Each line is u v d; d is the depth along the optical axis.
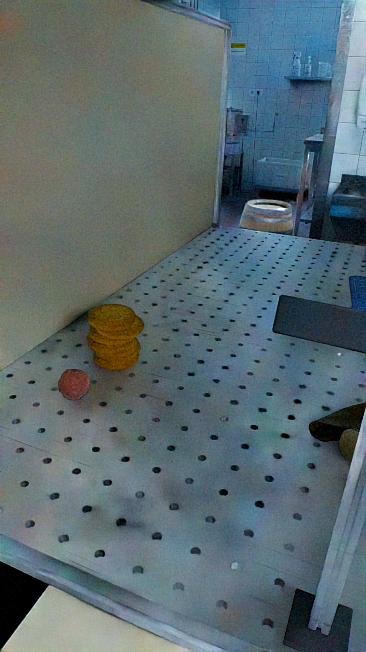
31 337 0.953
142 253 1.335
